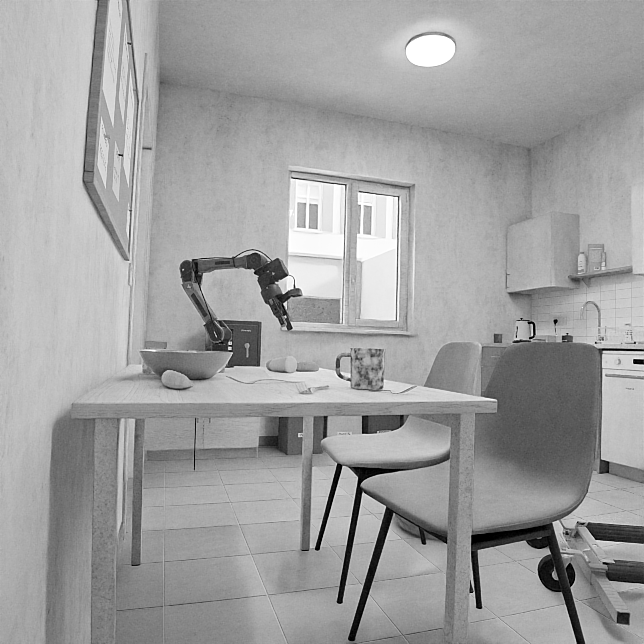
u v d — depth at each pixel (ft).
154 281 12.468
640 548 6.686
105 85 3.183
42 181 1.967
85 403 2.391
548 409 4.492
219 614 4.868
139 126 6.872
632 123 12.476
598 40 10.249
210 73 12.226
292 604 5.120
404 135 14.772
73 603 2.978
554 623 4.801
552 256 13.801
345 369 13.954
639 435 9.958
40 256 2.003
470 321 15.254
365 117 14.400
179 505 8.168
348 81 12.468
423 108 13.776
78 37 2.446
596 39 10.219
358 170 14.274
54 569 2.431
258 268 5.978
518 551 6.609
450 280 15.084
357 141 14.296
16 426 1.756
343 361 13.943
